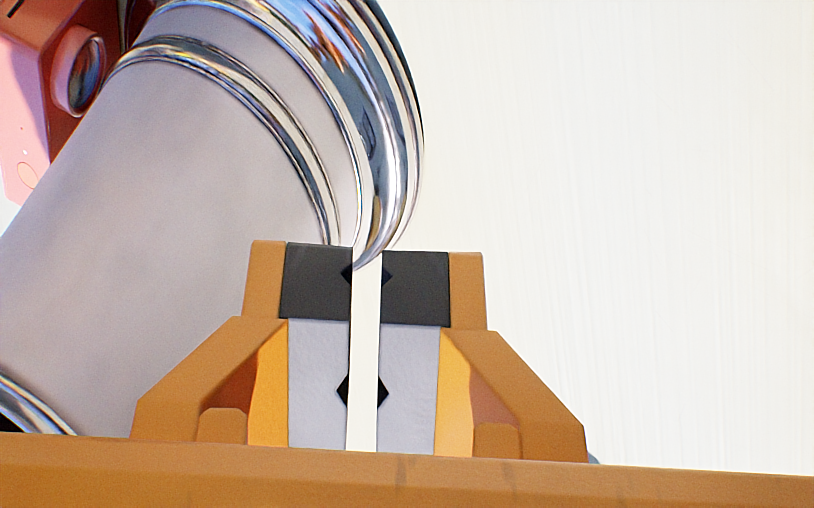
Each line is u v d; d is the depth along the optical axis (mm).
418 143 408
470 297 186
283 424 187
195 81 375
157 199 354
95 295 337
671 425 427
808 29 333
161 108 370
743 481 150
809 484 150
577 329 424
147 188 355
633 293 406
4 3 418
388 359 184
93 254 342
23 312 332
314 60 390
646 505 146
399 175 409
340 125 393
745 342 395
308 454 150
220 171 364
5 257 347
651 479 149
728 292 388
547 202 403
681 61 355
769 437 411
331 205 389
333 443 190
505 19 374
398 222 421
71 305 334
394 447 190
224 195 362
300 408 188
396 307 184
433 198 424
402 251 194
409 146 406
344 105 394
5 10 416
